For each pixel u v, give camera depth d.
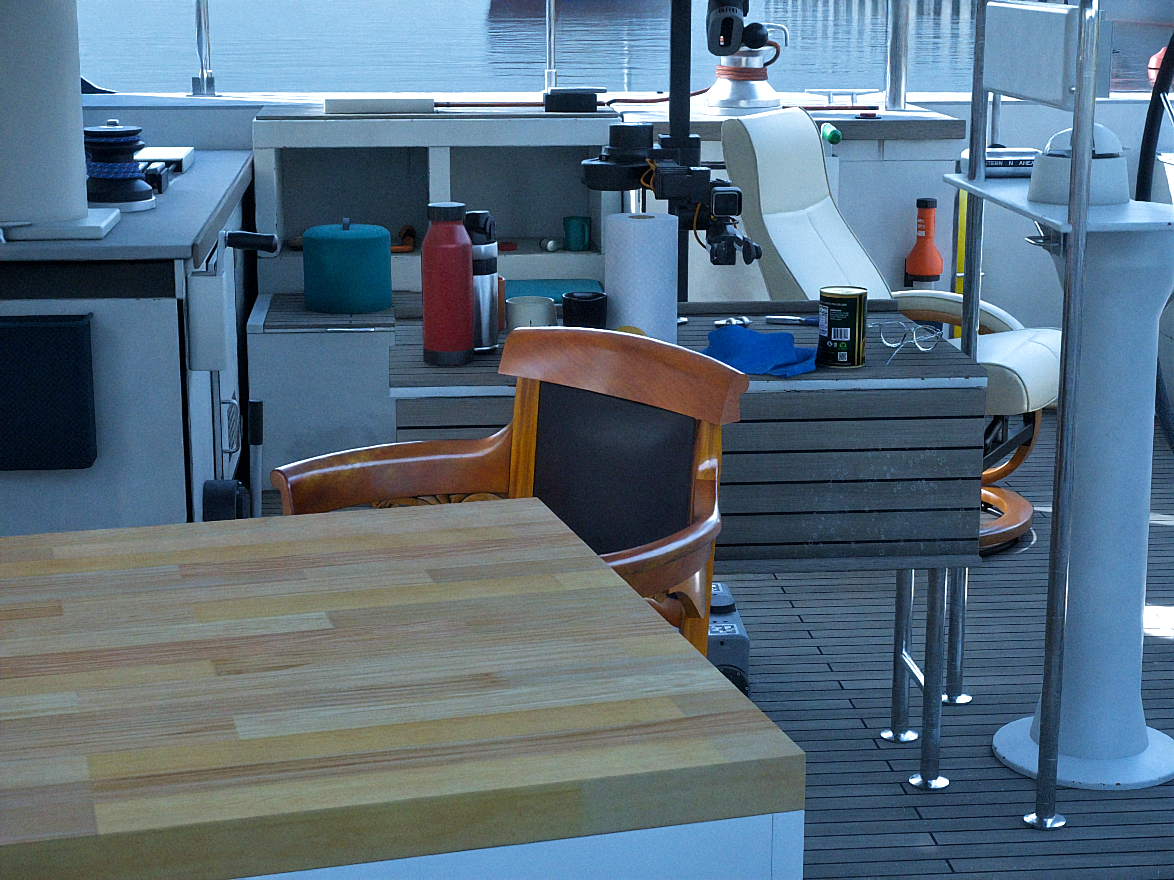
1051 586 3.369
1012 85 3.520
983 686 4.108
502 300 3.765
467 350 3.468
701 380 2.897
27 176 4.353
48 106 4.338
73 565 1.697
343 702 1.392
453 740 1.326
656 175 3.752
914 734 3.838
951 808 3.529
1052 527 3.351
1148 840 3.404
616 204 5.979
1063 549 3.348
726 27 3.878
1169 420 3.879
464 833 1.251
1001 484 5.641
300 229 6.312
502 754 1.303
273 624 1.551
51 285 4.748
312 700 1.395
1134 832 3.435
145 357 4.314
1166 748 3.736
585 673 1.447
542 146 6.320
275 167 5.889
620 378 3.028
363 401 5.536
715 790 1.293
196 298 4.327
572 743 1.321
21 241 4.317
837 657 4.274
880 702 4.021
